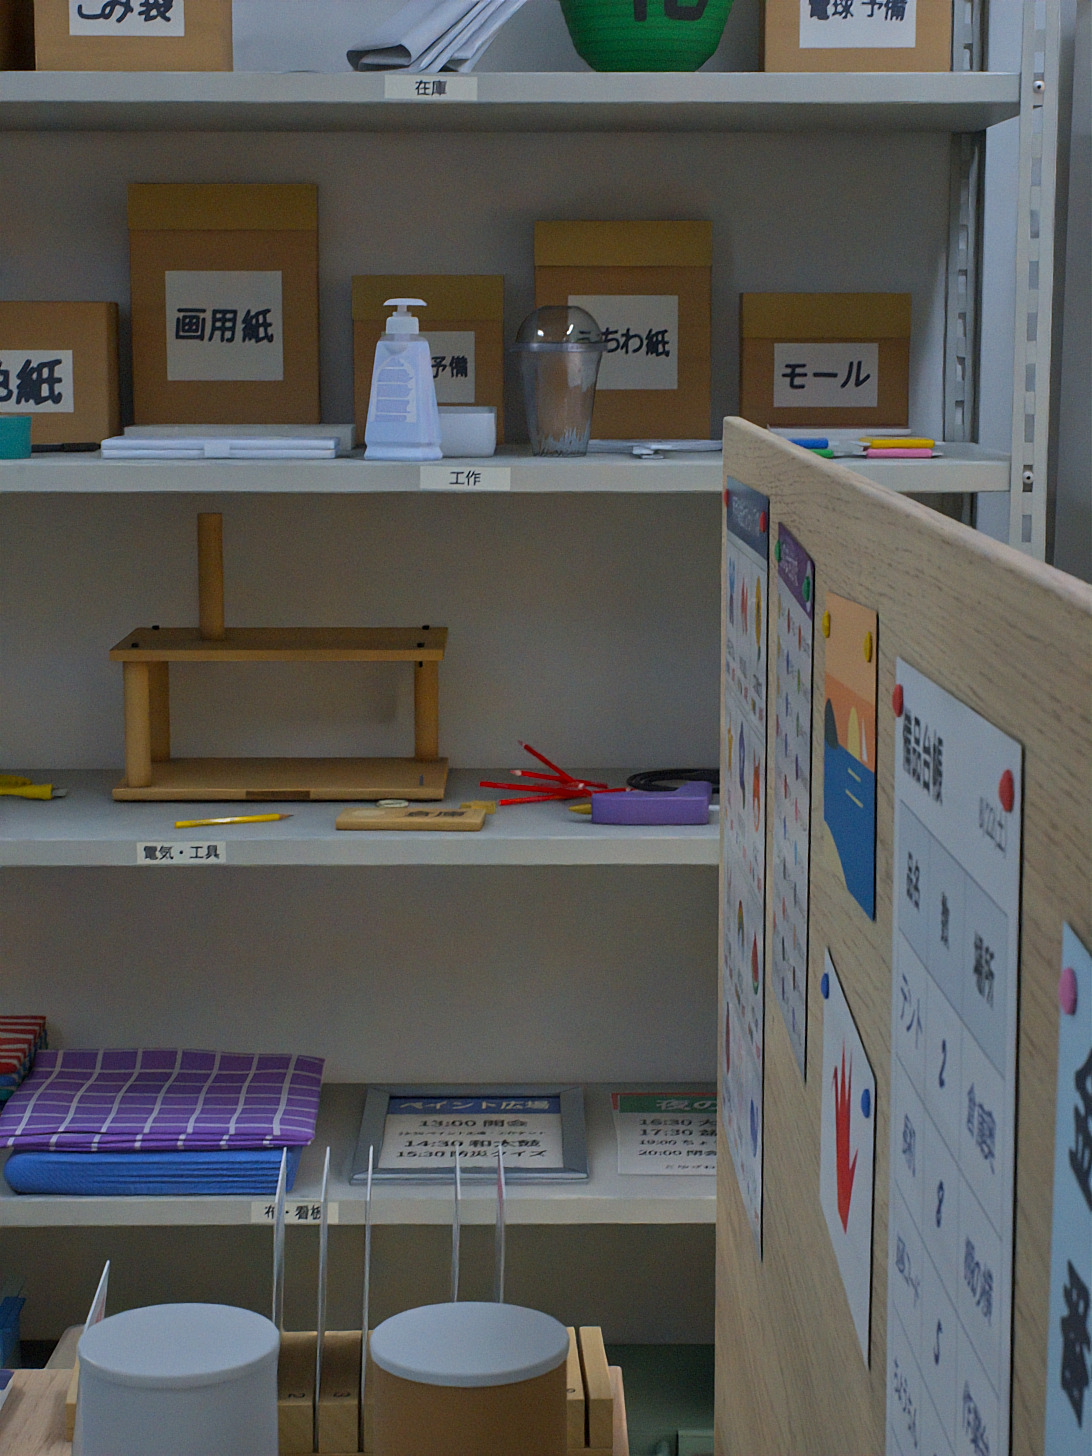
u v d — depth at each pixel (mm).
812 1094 1090
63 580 3233
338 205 3174
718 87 2720
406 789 3021
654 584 3241
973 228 3176
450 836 2831
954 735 723
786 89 2721
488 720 3263
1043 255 2743
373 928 3298
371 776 3101
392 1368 841
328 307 3190
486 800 3040
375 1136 3055
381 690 3256
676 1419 3058
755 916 1342
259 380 3144
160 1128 2916
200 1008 3310
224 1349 850
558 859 2831
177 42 2748
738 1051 1448
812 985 1089
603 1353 1668
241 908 3293
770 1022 1275
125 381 3200
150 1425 833
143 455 2835
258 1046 3318
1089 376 2982
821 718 1055
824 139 3168
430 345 3139
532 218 3178
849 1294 959
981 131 3159
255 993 3308
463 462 2780
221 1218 2883
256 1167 2885
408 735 3264
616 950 3305
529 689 3258
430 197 3173
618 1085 3300
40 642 3244
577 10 2943
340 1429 1595
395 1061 3322
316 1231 3352
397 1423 843
